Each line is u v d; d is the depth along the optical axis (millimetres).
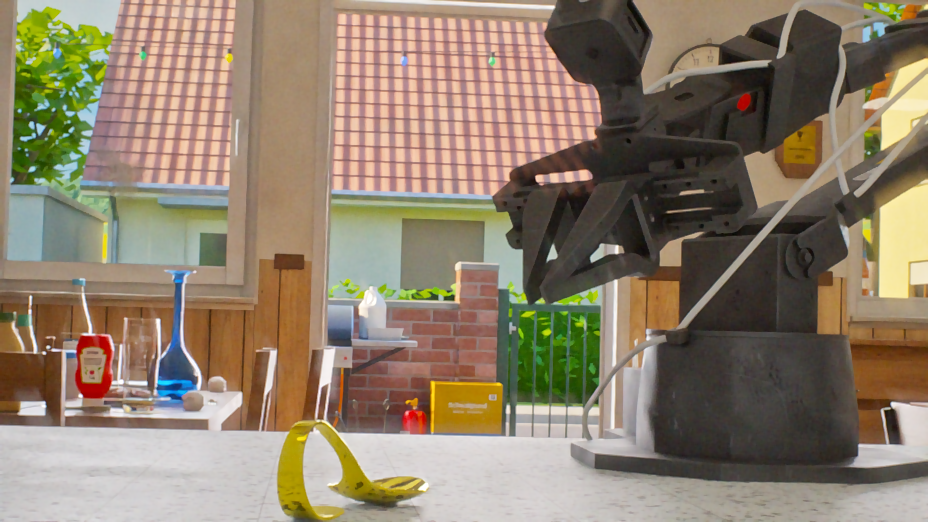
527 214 822
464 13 5350
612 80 849
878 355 5217
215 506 660
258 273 5073
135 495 693
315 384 3611
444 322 9213
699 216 815
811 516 685
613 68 841
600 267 793
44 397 2652
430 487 764
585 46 834
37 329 5008
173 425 2968
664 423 909
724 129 920
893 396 5192
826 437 891
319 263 5088
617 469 882
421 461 911
